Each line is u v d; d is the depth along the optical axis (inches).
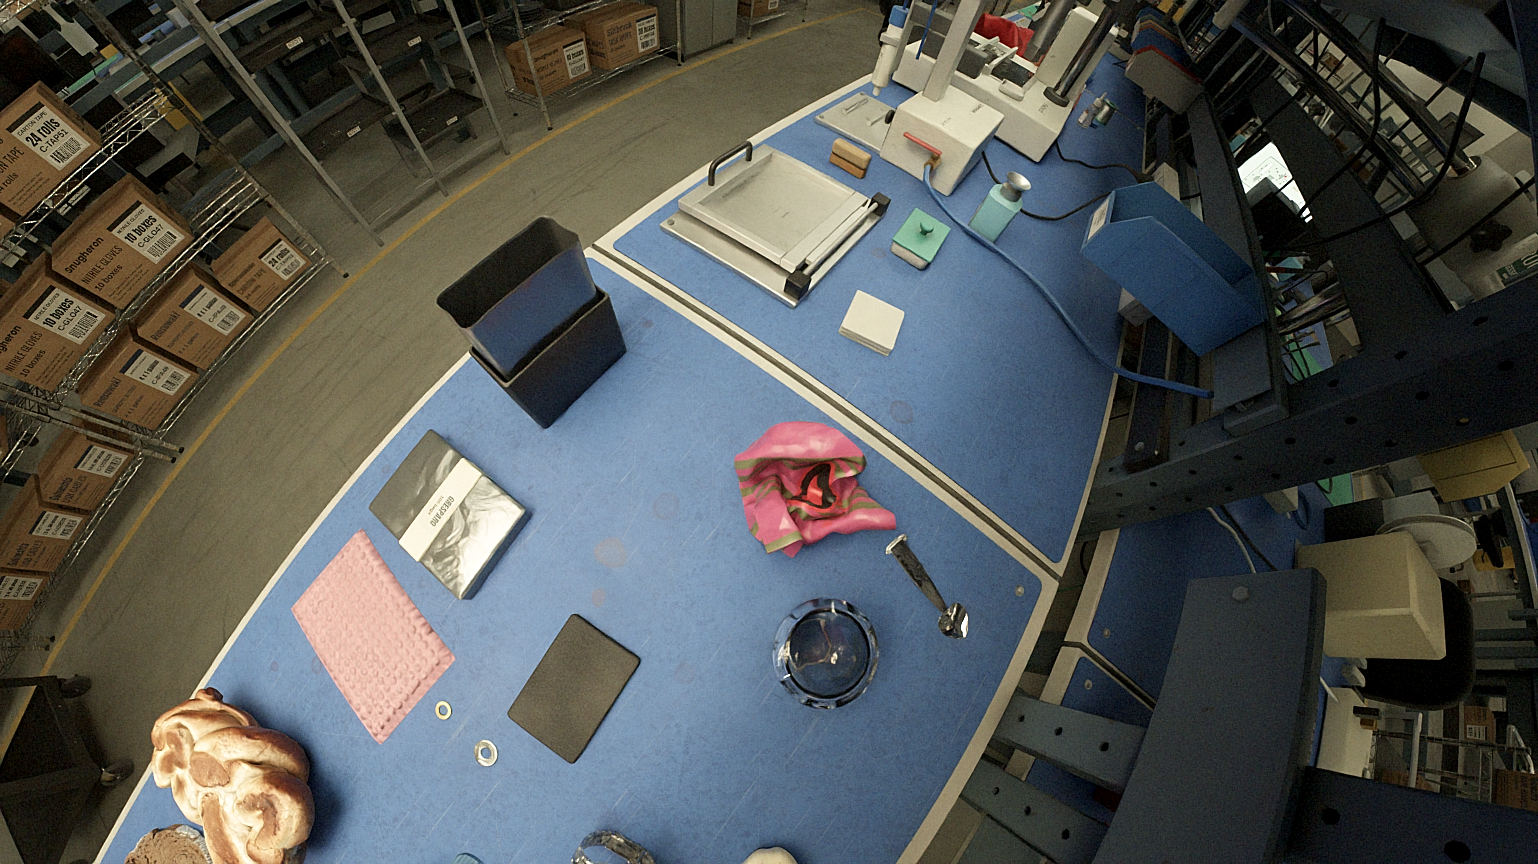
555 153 71.63
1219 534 19.69
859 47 103.70
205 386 48.71
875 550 15.65
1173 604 17.84
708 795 12.37
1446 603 17.42
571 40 63.93
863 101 25.64
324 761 10.78
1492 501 101.60
